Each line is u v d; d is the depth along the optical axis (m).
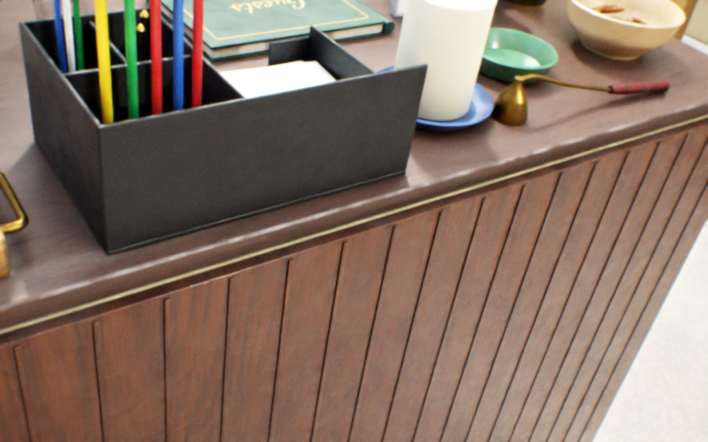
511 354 0.827
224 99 0.492
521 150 0.648
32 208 0.506
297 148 0.516
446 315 0.700
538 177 0.653
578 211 0.725
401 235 0.590
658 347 1.754
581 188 0.705
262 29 0.737
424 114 0.652
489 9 0.609
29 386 0.465
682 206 0.857
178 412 0.561
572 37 0.861
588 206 0.733
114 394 0.512
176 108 0.484
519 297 0.758
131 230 0.476
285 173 0.523
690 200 0.859
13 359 0.446
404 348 0.692
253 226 0.521
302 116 0.502
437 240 0.622
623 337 0.990
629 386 1.646
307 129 0.511
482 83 0.740
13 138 0.567
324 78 0.629
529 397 0.923
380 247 0.584
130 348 0.495
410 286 0.639
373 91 0.525
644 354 1.730
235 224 0.520
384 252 0.591
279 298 0.551
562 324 0.858
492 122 0.680
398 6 0.837
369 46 0.774
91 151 0.447
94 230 0.488
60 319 0.457
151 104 0.518
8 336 0.442
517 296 0.755
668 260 0.924
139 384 0.520
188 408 0.565
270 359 0.587
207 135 0.467
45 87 0.498
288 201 0.540
